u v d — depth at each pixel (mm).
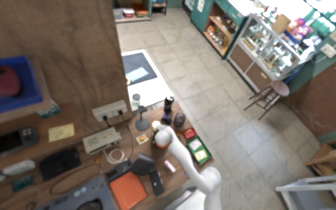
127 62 1458
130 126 1170
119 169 982
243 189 1915
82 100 770
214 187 664
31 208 812
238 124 2393
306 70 2433
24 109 421
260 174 2079
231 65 3036
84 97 761
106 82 759
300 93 2637
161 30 3002
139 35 2761
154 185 1000
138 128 1172
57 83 620
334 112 2352
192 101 2365
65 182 902
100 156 1017
